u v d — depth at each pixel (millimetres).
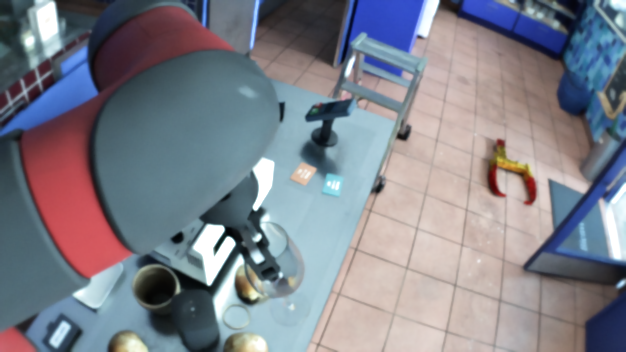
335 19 4178
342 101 1318
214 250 845
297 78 3225
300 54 3509
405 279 2082
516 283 2154
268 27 3805
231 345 809
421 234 2314
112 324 823
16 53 1557
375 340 1812
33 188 125
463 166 2808
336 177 1284
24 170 125
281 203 1178
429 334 1868
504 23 4811
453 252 2255
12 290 122
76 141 136
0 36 1667
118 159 141
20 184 120
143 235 160
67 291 147
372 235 2256
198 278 890
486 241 2350
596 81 3565
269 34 3700
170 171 157
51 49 1608
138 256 969
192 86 164
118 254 161
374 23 3133
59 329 757
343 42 3333
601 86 3417
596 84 3553
